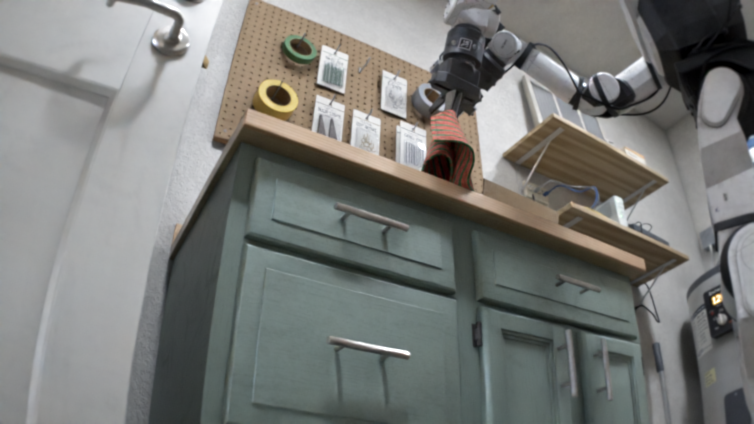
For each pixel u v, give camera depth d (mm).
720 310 1952
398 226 955
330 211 940
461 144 1148
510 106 2346
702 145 897
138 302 667
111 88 777
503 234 1169
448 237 1057
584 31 2625
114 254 677
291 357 788
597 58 2772
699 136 908
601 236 1907
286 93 1626
